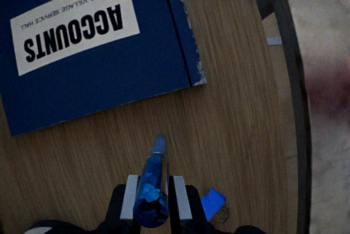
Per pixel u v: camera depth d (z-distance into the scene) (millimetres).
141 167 219
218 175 222
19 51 191
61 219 224
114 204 93
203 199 221
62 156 215
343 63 254
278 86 975
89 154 216
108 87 199
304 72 254
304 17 245
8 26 187
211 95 212
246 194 226
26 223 224
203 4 201
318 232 285
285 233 235
